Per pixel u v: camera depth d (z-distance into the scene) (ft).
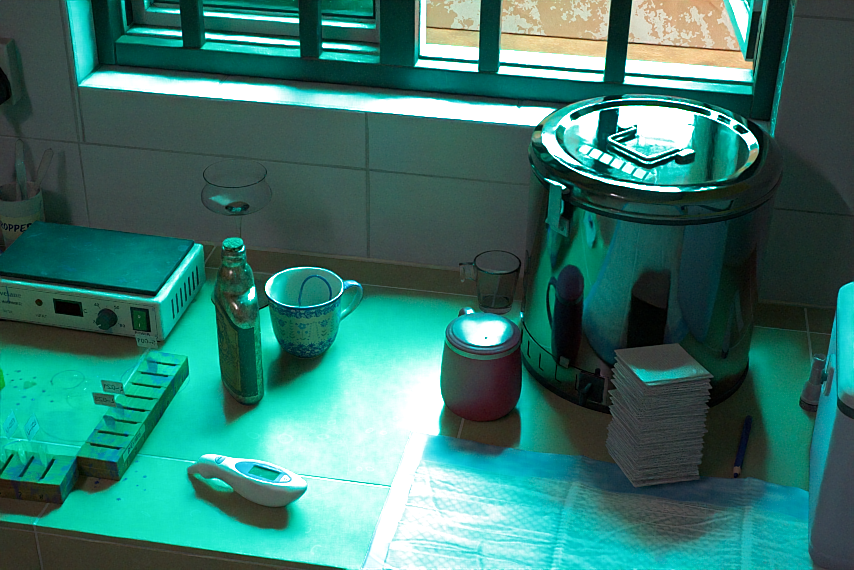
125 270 5.371
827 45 5.091
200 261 5.607
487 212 5.734
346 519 4.455
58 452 4.741
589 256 4.701
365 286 5.757
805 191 5.416
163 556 4.375
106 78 5.867
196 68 5.907
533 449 4.794
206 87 5.797
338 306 5.164
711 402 5.012
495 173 5.630
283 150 5.760
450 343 4.799
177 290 5.383
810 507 4.390
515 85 5.672
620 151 4.816
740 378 5.132
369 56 5.808
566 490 4.576
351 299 5.663
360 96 5.734
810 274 5.604
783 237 5.539
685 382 4.427
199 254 5.585
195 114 5.748
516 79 5.657
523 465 4.705
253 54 5.823
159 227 6.084
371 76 5.773
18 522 4.420
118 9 5.999
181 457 4.727
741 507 4.507
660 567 4.263
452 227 5.804
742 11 6.187
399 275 5.841
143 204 6.035
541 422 4.934
